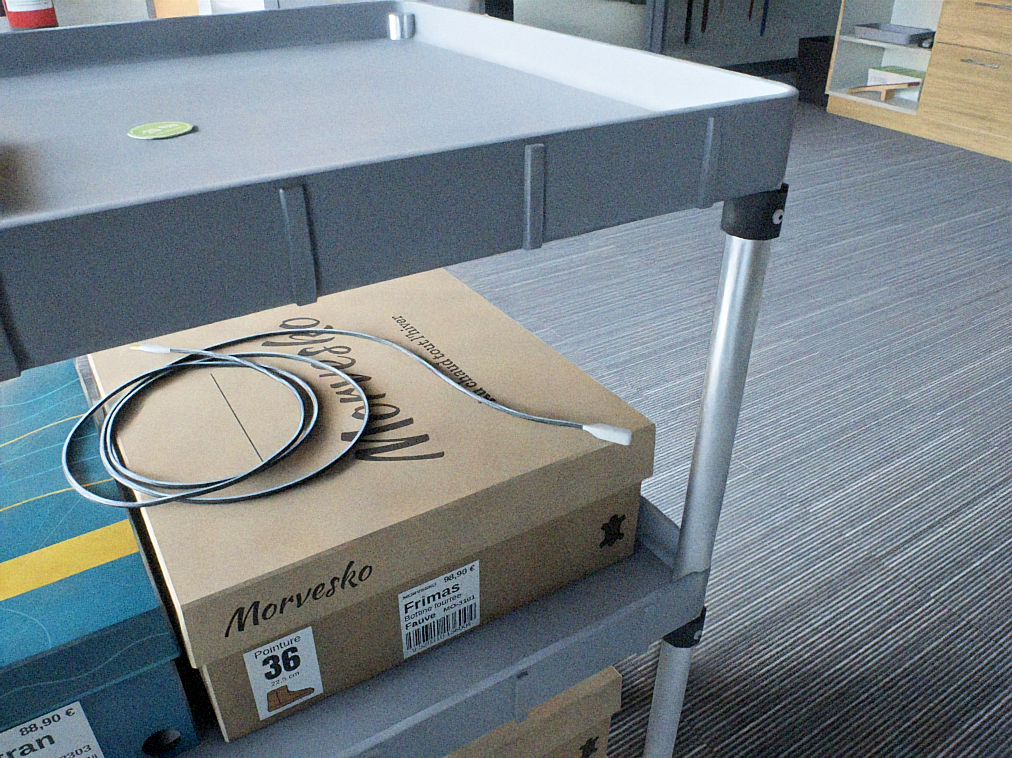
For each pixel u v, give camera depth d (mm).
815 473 1568
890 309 2187
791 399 1796
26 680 380
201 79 560
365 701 498
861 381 1864
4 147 414
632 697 1130
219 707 453
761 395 1810
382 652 506
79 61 601
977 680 1149
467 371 604
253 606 427
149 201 251
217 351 629
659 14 4401
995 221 2795
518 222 332
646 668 1173
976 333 2072
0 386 587
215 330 658
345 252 296
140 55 621
